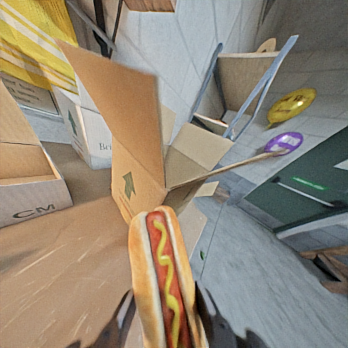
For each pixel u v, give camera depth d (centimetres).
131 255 9.2
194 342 9.2
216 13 67.9
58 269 18.6
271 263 149.5
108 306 17.4
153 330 8.2
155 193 14.8
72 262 19.5
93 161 38.5
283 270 149.0
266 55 67.0
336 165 165.1
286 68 159.3
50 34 29.4
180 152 35.1
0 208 18.8
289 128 166.2
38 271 18.0
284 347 91.4
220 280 103.2
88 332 15.8
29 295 16.5
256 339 6.9
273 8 108.3
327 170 169.6
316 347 102.1
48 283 17.4
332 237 173.6
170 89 70.4
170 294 8.9
